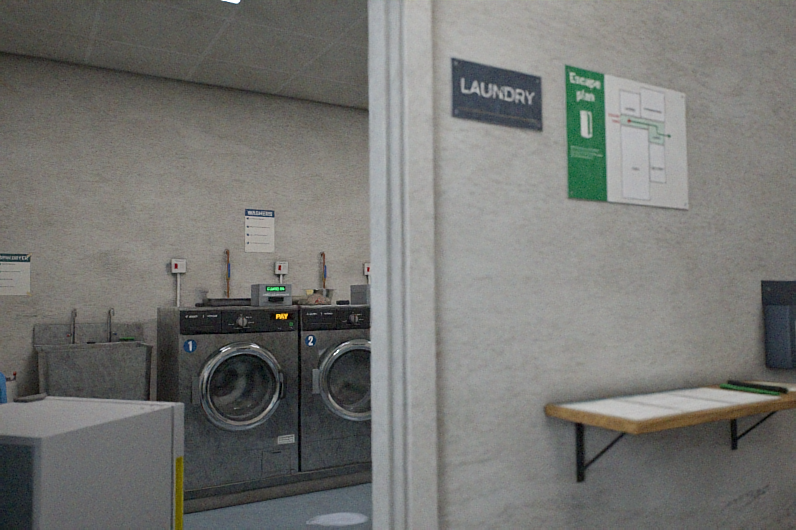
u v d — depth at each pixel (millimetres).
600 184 1480
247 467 3618
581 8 1481
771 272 1816
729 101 1754
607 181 1492
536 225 1379
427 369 1205
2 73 3754
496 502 1290
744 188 1770
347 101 4759
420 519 1182
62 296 3855
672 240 1605
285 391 3647
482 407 1284
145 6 3199
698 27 1700
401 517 1186
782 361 1733
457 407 1254
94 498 1430
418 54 1229
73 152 3923
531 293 1363
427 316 1211
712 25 1732
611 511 1452
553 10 1435
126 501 1522
